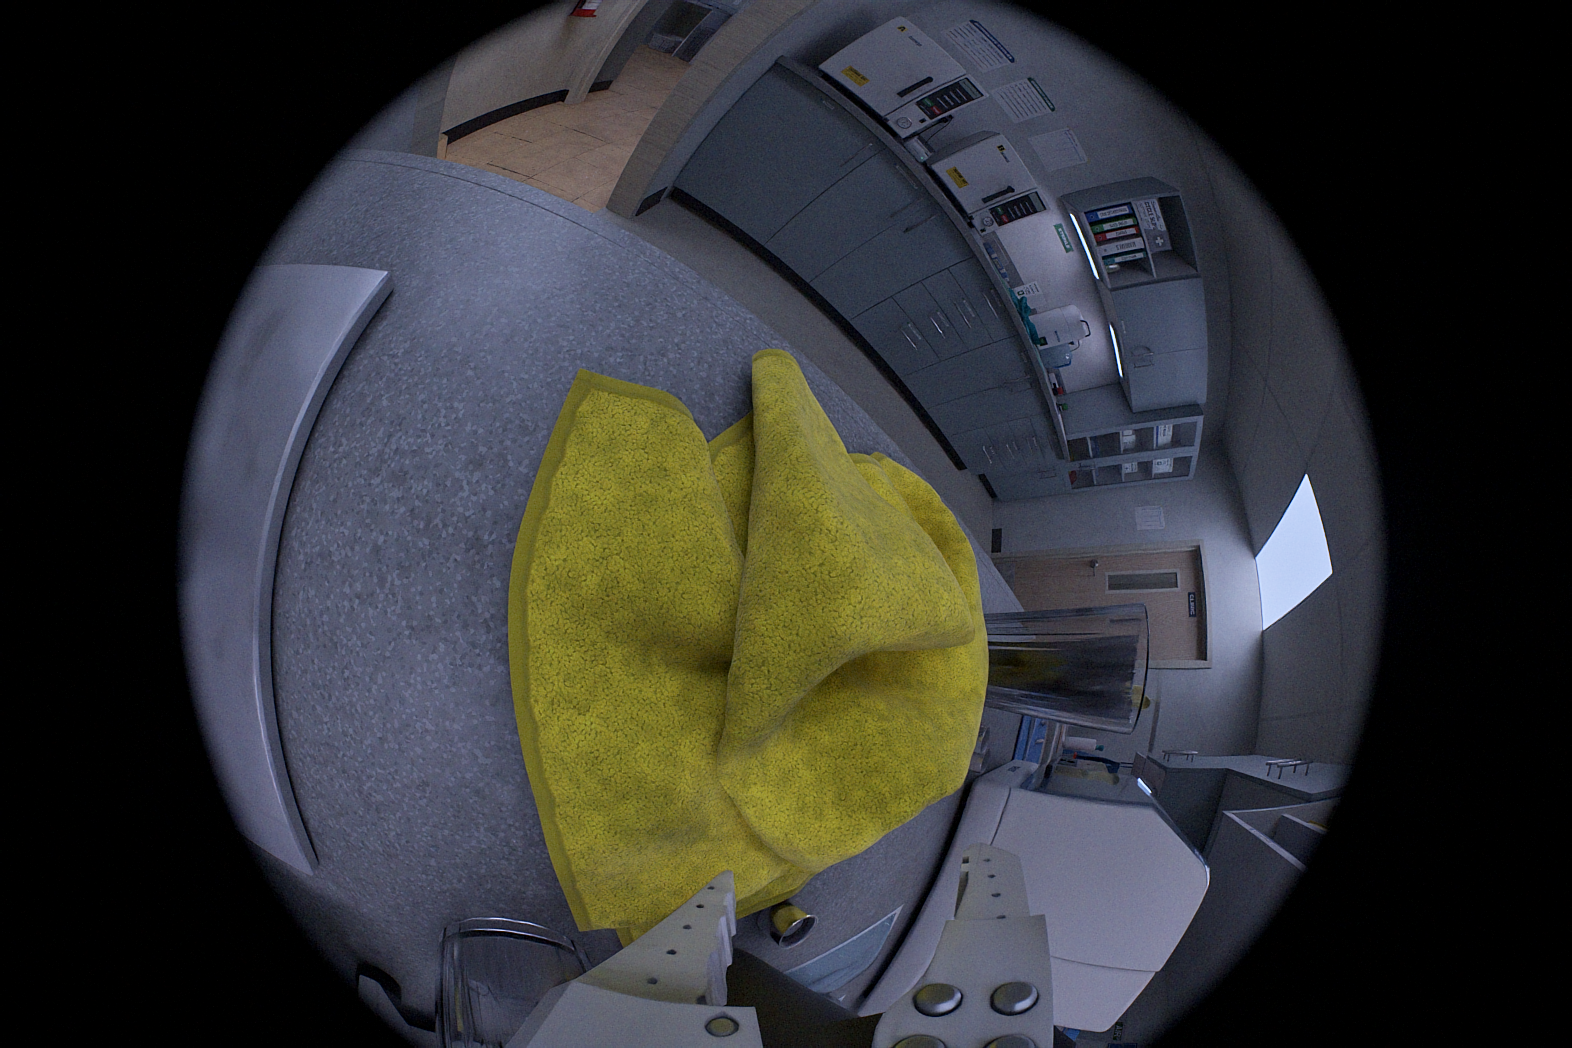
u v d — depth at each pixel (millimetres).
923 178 663
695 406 105
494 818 56
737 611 85
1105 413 1606
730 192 906
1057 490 2423
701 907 54
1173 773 513
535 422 73
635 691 85
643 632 84
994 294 1064
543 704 69
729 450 109
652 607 82
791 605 78
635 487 83
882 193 798
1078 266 988
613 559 79
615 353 87
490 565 66
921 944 175
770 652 77
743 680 78
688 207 1027
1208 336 664
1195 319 568
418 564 53
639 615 82
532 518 71
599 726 75
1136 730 1378
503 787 60
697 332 105
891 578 80
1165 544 1581
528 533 70
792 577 79
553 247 67
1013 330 1194
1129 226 470
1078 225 678
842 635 75
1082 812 154
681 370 101
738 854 94
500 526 68
